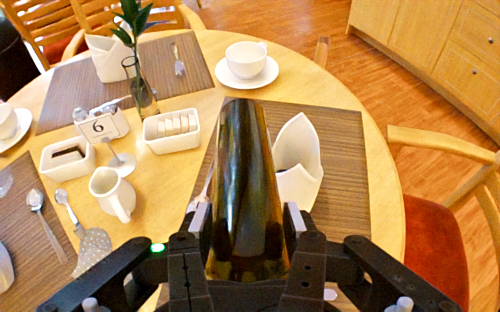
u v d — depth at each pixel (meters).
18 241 0.415
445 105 1.602
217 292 0.086
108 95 0.647
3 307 0.338
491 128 1.399
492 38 1.132
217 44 0.763
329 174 0.484
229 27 2.252
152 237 0.425
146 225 0.438
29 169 0.515
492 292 0.893
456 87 1.471
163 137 0.508
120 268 0.096
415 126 1.497
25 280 0.372
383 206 0.440
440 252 0.602
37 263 0.392
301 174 0.308
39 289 0.365
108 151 0.538
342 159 0.502
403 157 1.367
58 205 0.463
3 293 0.354
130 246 0.111
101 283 0.086
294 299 0.072
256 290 0.087
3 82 1.267
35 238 0.420
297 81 0.646
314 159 0.425
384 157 0.502
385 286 0.087
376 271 0.092
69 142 0.498
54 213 0.451
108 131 0.442
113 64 0.638
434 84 1.679
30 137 0.575
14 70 1.277
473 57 1.287
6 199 0.470
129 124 0.582
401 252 0.389
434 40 1.474
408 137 0.617
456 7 1.244
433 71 1.579
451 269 0.572
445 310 0.066
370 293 0.095
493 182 0.556
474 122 1.501
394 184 0.465
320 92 0.620
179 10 1.077
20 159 0.534
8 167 0.521
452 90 1.506
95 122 0.419
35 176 0.504
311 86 0.634
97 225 0.438
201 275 0.087
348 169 0.488
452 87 1.497
